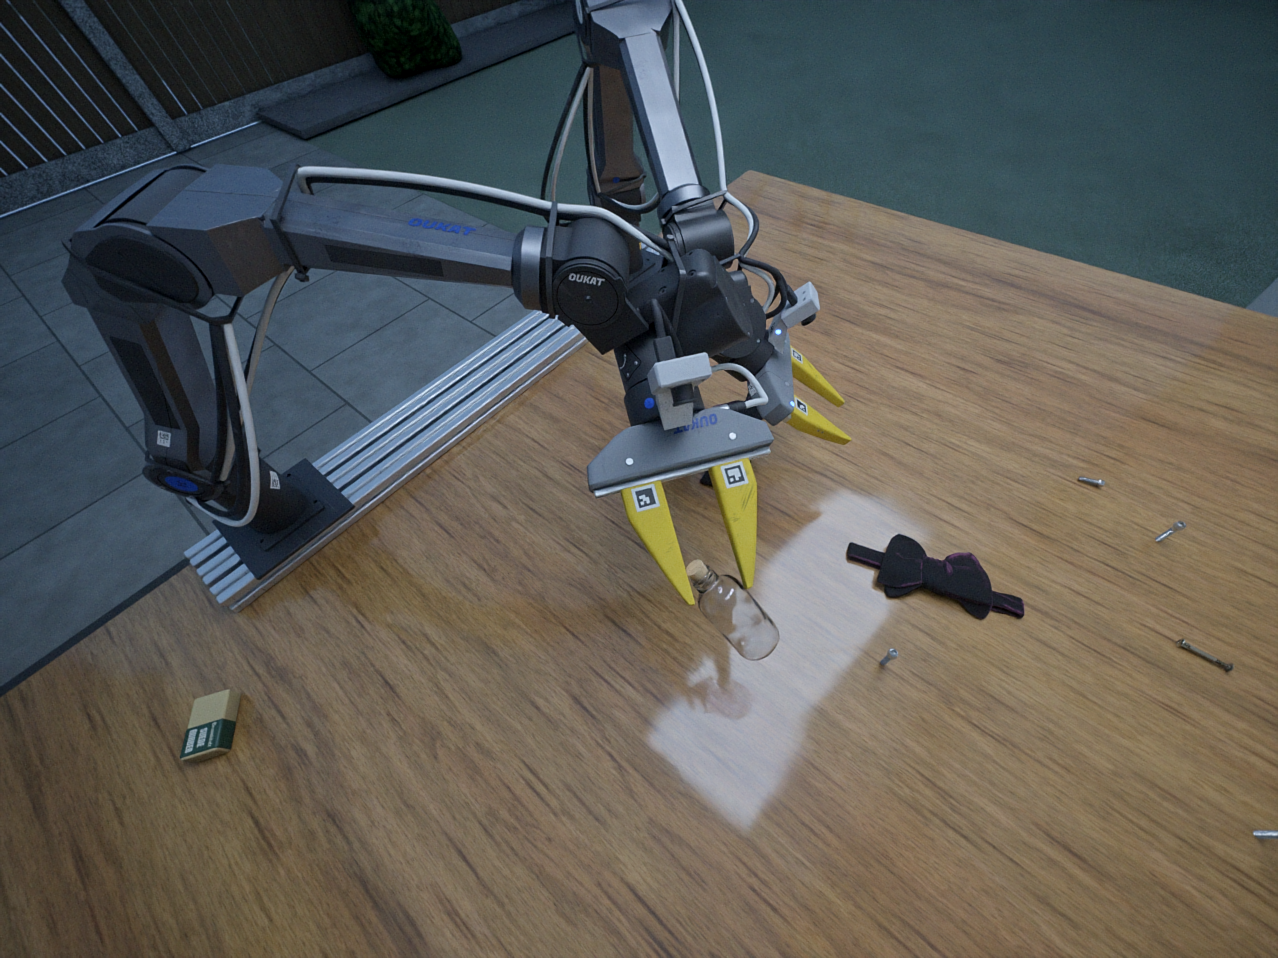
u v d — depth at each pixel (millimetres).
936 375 748
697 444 387
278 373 2056
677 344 370
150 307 342
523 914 420
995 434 678
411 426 719
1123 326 783
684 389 330
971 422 692
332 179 337
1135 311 801
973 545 586
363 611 587
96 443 1886
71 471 1811
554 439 722
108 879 453
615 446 380
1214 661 494
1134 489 616
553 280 338
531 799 467
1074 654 510
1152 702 481
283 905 434
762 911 412
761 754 476
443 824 460
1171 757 455
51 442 1905
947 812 442
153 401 434
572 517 643
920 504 622
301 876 445
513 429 738
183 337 412
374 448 693
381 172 336
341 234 320
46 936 432
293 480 656
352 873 443
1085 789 445
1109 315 799
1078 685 494
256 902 436
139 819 478
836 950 395
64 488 1766
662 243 361
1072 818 434
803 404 544
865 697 499
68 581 1545
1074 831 429
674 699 509
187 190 317
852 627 540
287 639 573
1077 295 832
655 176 496
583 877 432
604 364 808
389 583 606
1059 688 493
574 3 526
